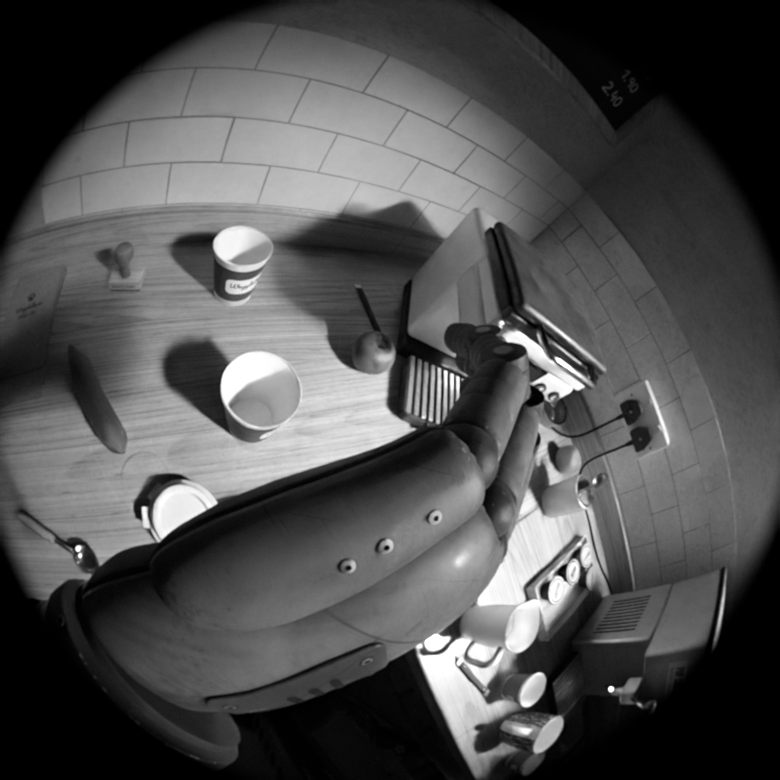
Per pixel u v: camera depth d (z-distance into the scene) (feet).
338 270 1.784
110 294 1.035
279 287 1.530
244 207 1.338
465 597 0.198
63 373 0.808
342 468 0.172
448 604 0.185
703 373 1.349
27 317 0.683
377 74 0.844
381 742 1.260
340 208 1.596
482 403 0.218
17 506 0.490
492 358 0.273
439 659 1.093
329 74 0.794
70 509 0.664
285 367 1.046
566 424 2.305
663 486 1.621
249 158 1.085
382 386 1.586
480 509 0.211
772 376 0.821
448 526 0.169
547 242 2.238
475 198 1.773
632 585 1.705
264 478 1.133
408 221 1.853
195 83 0.588
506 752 0.868
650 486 1.716
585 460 2.171
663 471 1.629
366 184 1.482
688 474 1.446
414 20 0.572
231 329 1.308
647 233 1.516
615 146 1.264
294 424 1.286
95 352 0.926
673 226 1.314
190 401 1.098
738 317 1.033
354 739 2.510
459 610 0.207
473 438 0.191
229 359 1.251
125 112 0.513
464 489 0.169
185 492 0.898
